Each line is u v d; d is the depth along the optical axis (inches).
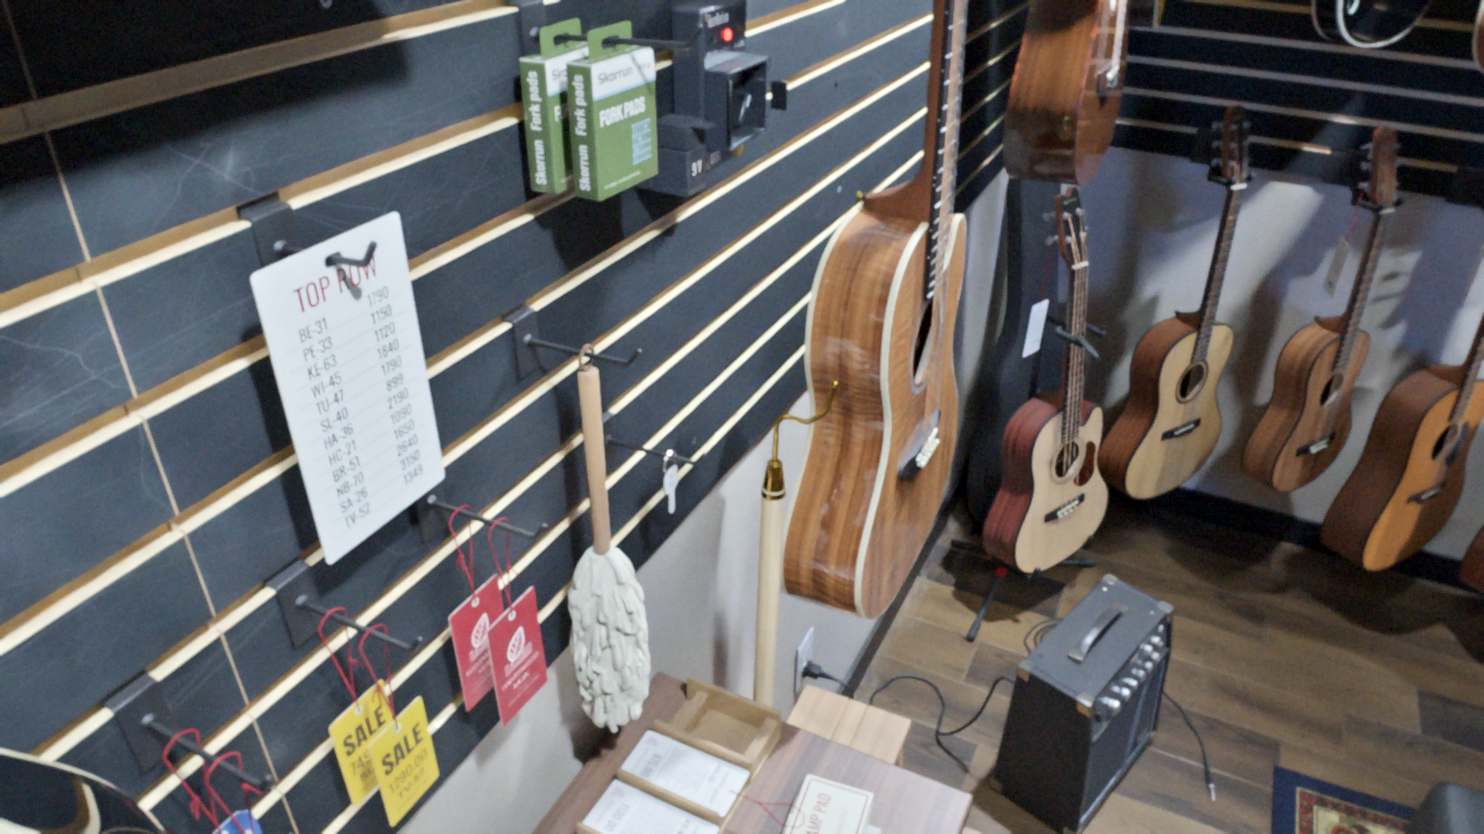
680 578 48.83
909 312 40.03
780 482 39.45
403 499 25.05
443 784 34.38
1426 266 90.37
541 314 31.56
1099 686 71.58
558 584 36.74
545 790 41.44
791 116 45.27
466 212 27.17
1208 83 91.40
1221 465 109.06
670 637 49.54
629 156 28.12
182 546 21.44
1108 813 79.13
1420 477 88.20
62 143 17.03
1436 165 86.08
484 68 26.35
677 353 42.07
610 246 34.23
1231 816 78.70
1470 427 88.80
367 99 23.04
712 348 43.80
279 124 21.04
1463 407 85.64
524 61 26.51
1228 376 104.11
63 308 17.79
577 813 40.42
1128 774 82.42
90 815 13.80
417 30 24.13
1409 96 84.21
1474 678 91.24
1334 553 106.94
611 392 36.78
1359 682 91.06
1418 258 90.38
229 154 20.13
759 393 50.50
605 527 33.37
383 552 27.53
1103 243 103.85
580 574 34.11
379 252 22.25
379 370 23.17
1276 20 86.38
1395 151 80.38
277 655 24.80
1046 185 98.15
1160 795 80.56
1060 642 75.47
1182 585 103.07
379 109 23.45
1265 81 89.07
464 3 25.81
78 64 16.93
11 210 16.54
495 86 26.93
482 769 36.49
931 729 86.72
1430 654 94.06
